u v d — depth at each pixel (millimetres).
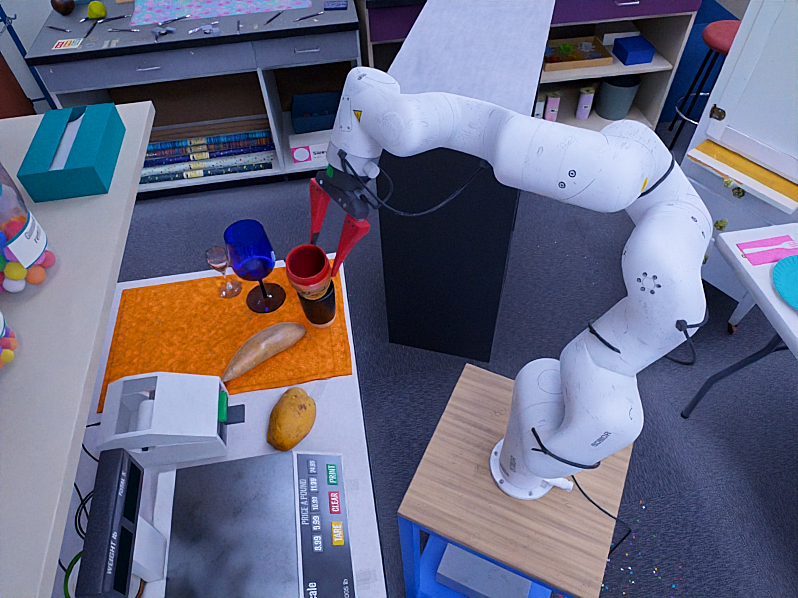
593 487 1020
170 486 895
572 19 2374
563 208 2682
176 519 846
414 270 1834
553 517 988
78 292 682
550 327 2231
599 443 693
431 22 1678
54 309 666
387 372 2113
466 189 1521
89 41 2158
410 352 2169
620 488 1018
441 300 1916
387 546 1711
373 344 2197
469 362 2134
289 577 790
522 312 2283
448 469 1049
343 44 2292
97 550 643
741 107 1706
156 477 982
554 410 777
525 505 1002
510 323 2248
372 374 2109
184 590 781
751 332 2192
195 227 2653
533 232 2580
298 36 2236
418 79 1465
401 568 1669
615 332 683
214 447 969
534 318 2262
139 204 2771
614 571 1649
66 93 2361
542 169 622
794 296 1364
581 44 2776
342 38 2272
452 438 1089
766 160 1721
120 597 655
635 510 1762
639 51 2633
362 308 2314
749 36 1579
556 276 2404
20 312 664
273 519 843
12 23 2512
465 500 1011
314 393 1085
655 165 636
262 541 823
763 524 1722
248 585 784
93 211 779
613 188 590
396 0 2164
